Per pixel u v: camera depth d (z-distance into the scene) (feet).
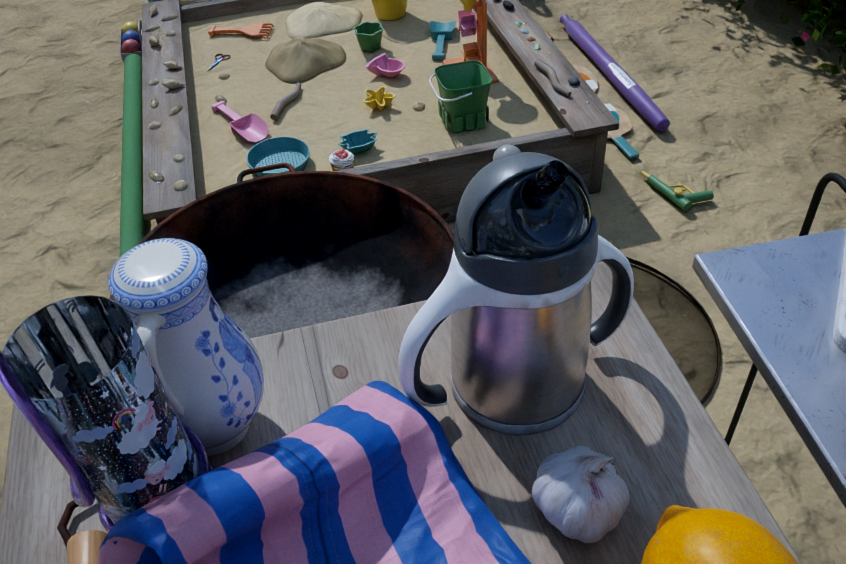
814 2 8.847
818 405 1.571
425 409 1.538
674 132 8.258
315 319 5.354
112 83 9.561
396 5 8.964
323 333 1.840
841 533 4.992
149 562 1.329
